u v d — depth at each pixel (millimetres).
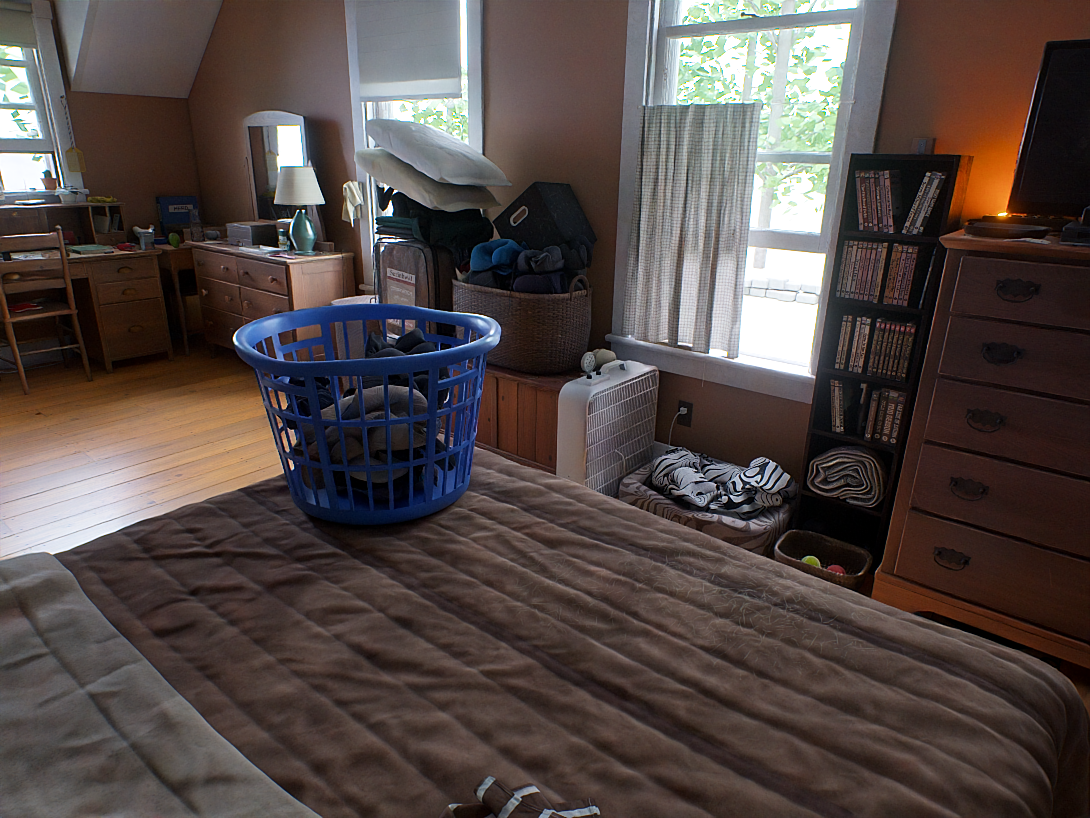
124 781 881
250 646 1140
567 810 862
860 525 2717
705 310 2904
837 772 912
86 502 2938
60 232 4107
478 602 1260
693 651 1143
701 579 1321
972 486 2012
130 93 4829
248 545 1418
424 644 1153
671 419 3202
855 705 1026
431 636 1171
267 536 1457
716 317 2935
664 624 1204
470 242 3293
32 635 1127
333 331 4347
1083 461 1831
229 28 4575
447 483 1696
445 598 1274
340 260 4260
